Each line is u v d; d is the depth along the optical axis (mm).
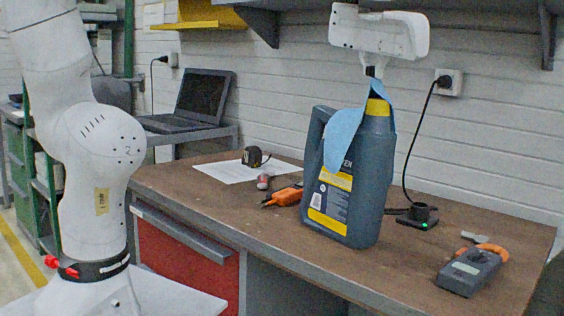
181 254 1103
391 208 1001
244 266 925
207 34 1729
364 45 716
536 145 940
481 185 1054
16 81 2986
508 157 994
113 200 618
